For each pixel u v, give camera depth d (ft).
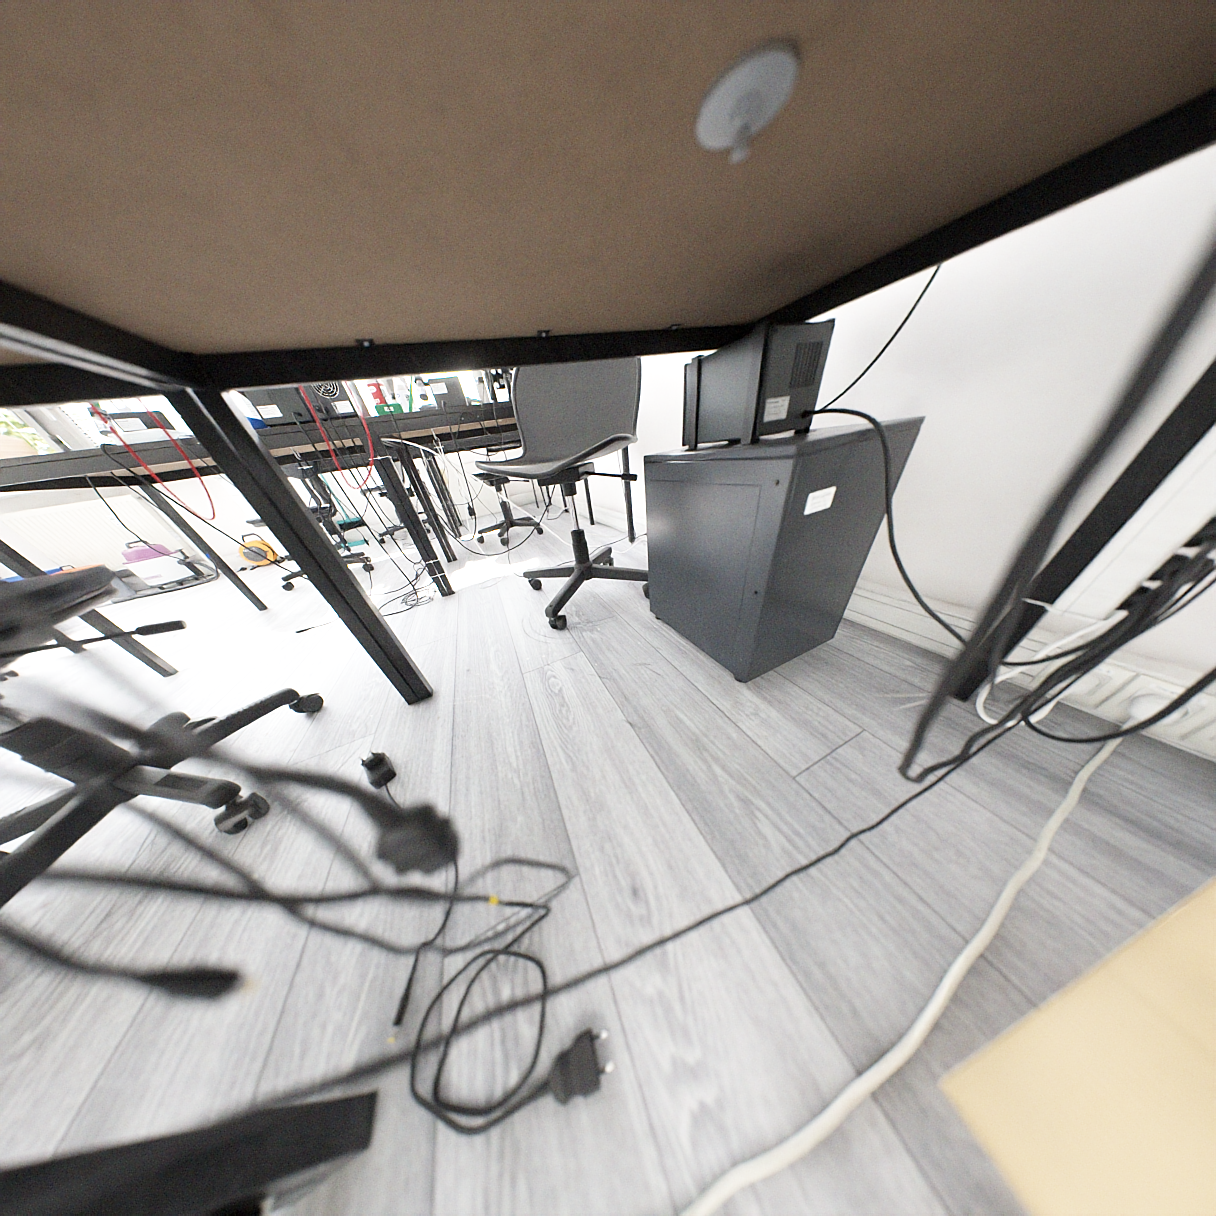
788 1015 0.925
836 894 1.138
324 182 0.663
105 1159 0.470
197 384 1.267
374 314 1.210
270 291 0.974
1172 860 1.083
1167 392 1.215
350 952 1.205
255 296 0.985
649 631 2.869
